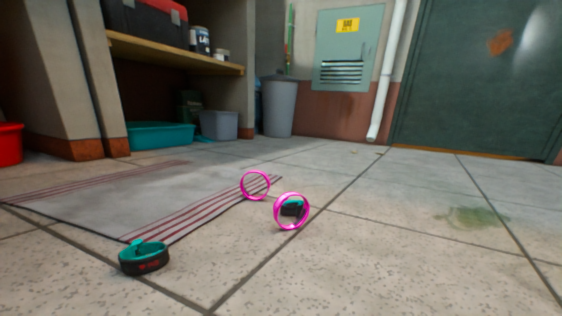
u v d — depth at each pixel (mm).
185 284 334
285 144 1605
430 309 318
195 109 1639
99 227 452
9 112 975
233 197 637
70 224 468
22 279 325
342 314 302
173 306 298
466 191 837
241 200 625
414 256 435
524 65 1383
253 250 422
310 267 387
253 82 1589
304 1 1748
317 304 315
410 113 1714
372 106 1793
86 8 781
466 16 1417
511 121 1492
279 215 563
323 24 1743
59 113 808
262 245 439
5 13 740
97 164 877
